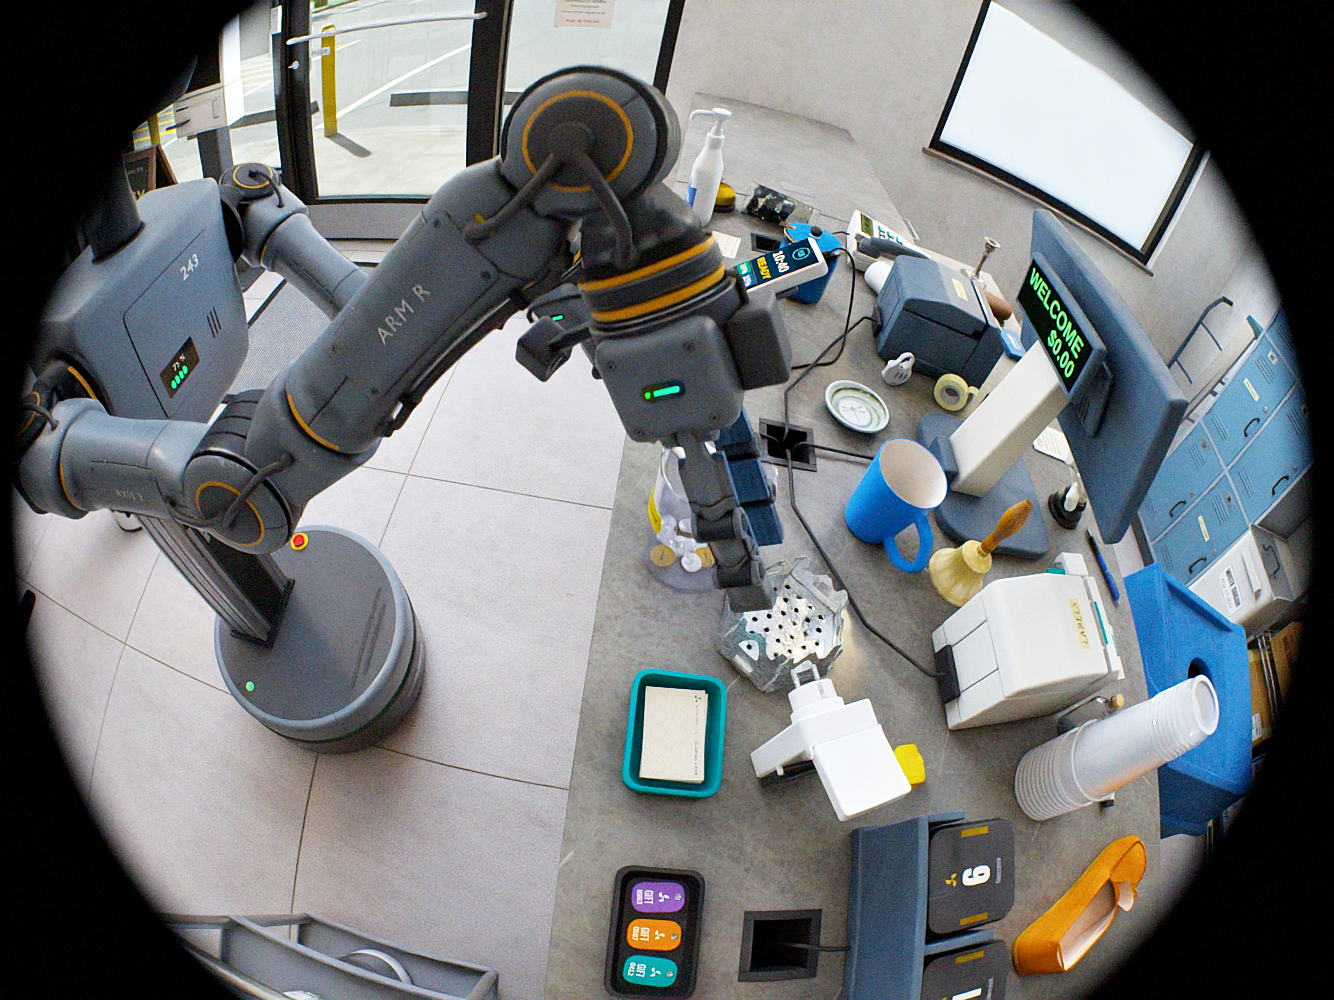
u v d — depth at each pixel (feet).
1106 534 1.756
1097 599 1.672
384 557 4.153
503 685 4.599
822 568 2.130
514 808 4.031
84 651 3.570
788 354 0.850
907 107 5.440
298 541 4.018
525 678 4.670
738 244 3.386
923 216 6.677
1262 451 4.336
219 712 3.820
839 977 1.277
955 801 1.662
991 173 5.992
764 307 0.773
